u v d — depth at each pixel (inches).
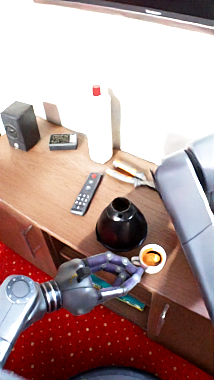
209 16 23.13
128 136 40.73
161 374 37.39
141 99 35.88
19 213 33.69
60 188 36.56
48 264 42.00
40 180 37.48
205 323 26.70
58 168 39.29
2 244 52.45
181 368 37.97
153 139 38.63
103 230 29.84
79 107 42.58
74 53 37.17
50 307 20.26
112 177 38.32
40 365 37.76
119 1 26.40
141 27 30.35
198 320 27.07
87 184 36.38
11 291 17.07
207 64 28.99
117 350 39.60
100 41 34.04
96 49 35.02
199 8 23.17
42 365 37.77
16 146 41.31
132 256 29.63
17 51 42.75
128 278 25.91
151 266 27.08
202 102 31.77
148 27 29.95
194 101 32.22
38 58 41.20
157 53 31.18
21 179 37.47
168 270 28.46
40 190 36.17
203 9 23.05
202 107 32.12
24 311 16.61
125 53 33.25
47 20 36.30
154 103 35.21
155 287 27.05
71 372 37.28
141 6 25.62
